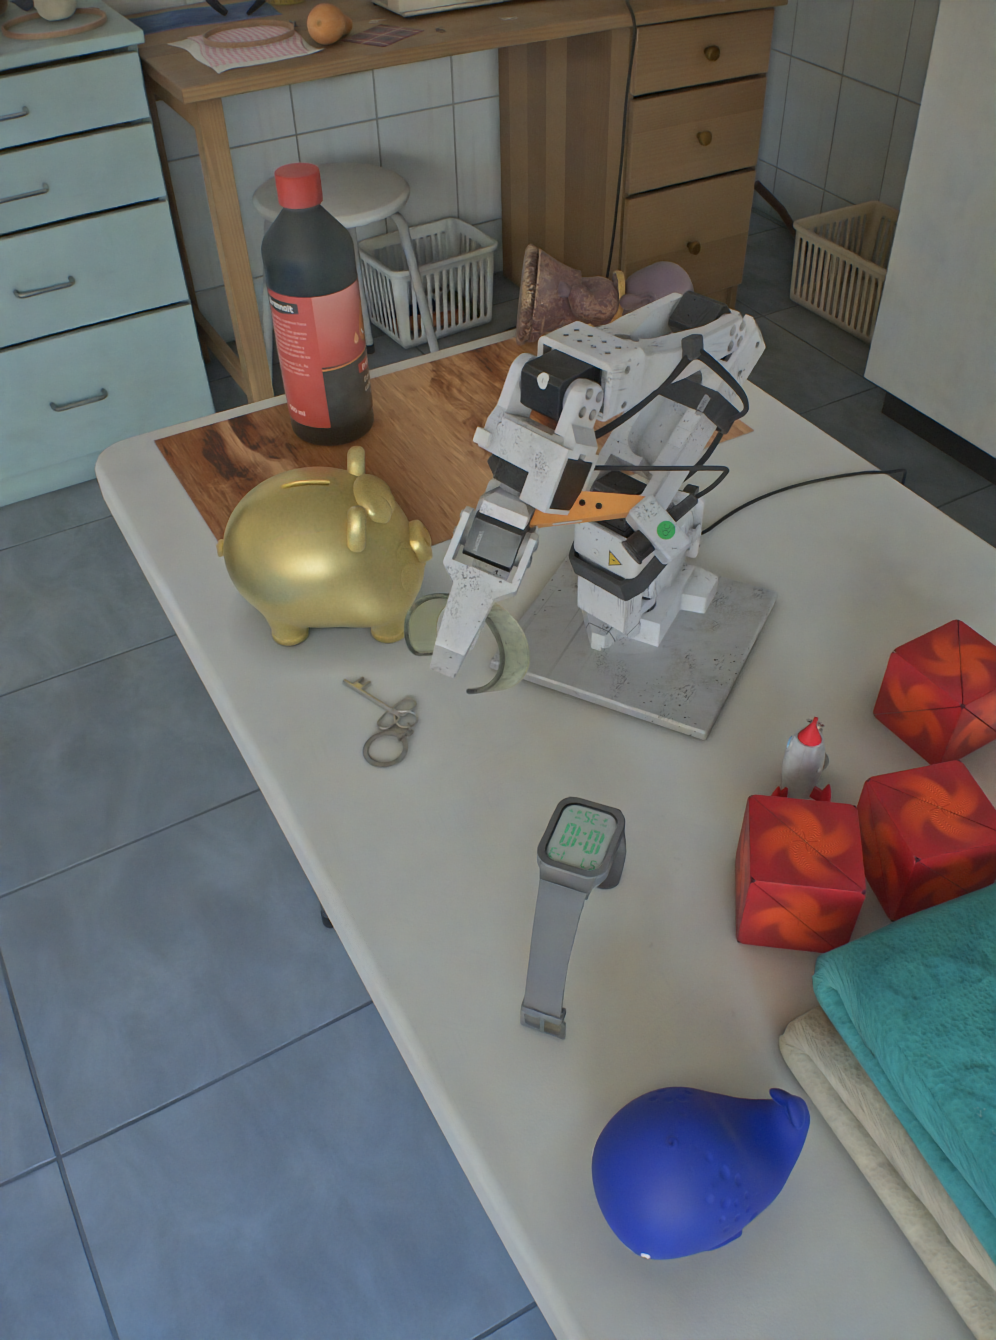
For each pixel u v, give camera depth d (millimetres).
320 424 973
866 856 644
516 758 722
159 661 1884
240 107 2395
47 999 1423
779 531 897
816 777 665
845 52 2769
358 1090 1330
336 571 742
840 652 792
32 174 1854
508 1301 1158
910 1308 481
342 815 690
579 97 2370
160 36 2020
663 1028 583
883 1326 476
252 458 983
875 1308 482
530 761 720
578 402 572
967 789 621
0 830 1624
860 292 2858
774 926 603
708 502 928
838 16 2740
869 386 2520
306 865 679
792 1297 487
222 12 2103
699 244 2493
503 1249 1197
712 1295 488
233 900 1530
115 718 1787
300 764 721
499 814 688
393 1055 1362
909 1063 498
